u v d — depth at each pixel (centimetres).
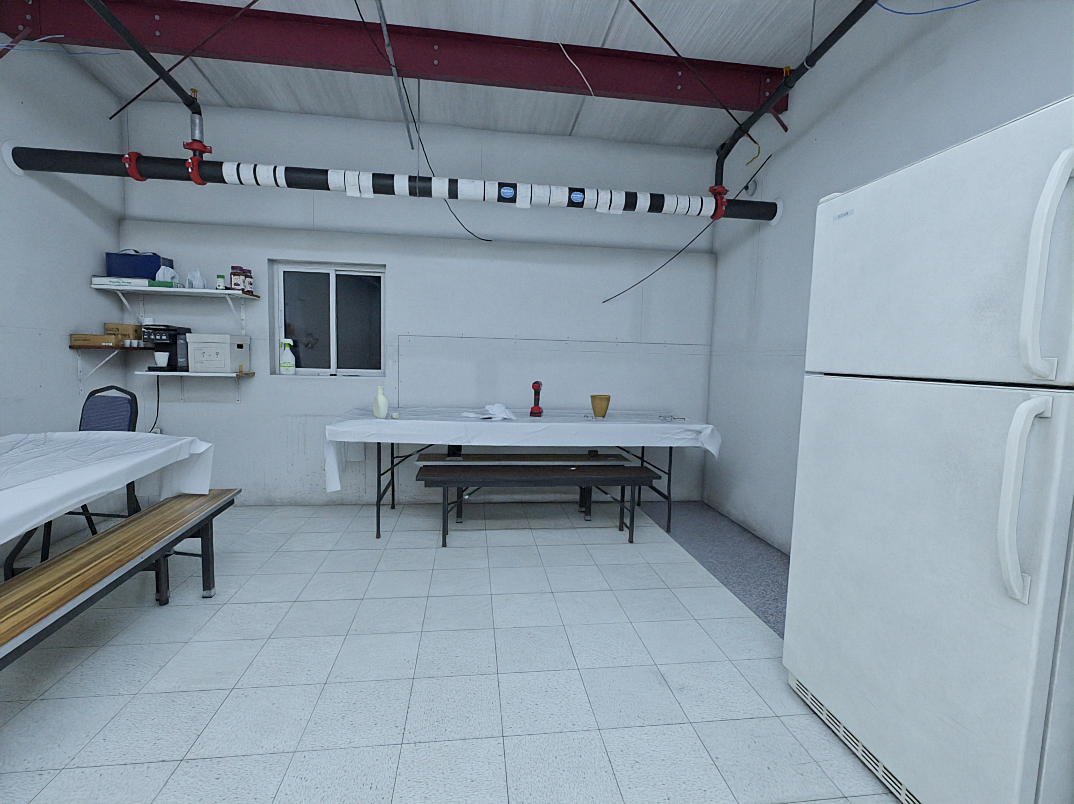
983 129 191.0
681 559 292.6
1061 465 95.7
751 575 273.4
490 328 381.3
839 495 151.8
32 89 273.5
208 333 355.8
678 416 379.3
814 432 163.2
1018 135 103.4
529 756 145.8
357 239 362.9
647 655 197.0
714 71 303.3
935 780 119.4
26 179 270.7
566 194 298.1
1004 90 183.7
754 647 204.6
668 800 132.5
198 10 264.1
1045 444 97.7
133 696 166.0
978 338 110.9
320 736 151.1
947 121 205.6
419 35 279.8
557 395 393.0
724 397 382.5
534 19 264.0
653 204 306.1
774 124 324.2
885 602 134.5
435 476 296.2
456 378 381.5
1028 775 101.6
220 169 272.7
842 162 263.9
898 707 129.9
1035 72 173.6
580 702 169.1
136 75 315.7
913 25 222.3
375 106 345.8
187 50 267.0
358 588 245.9
